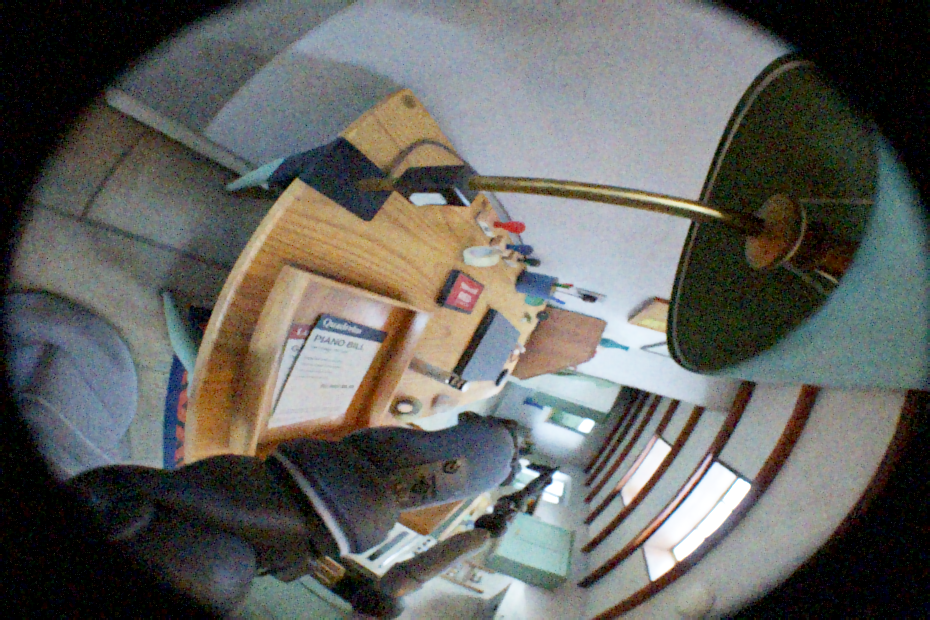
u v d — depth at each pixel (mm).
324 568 782
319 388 264
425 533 335
